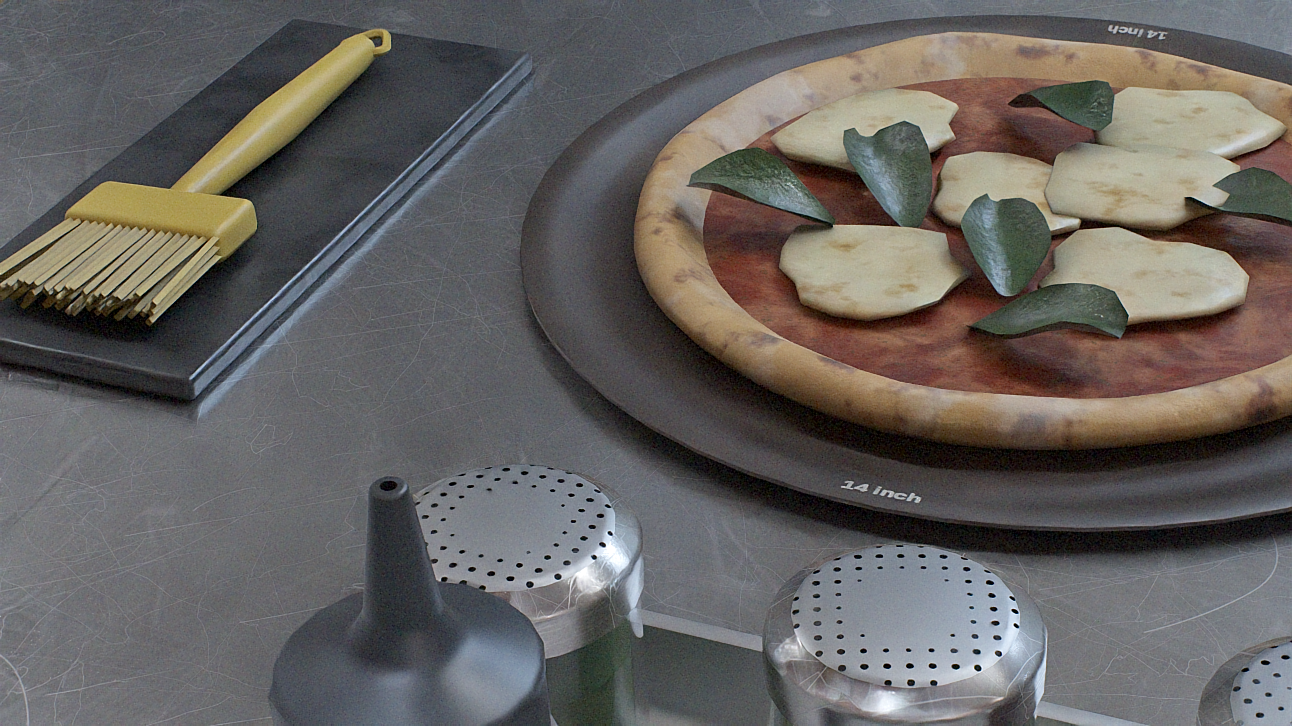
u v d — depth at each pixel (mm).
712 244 856
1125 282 811
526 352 816
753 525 726
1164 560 704
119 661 680
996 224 843
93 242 847
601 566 551
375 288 857
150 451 772
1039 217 833
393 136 940
